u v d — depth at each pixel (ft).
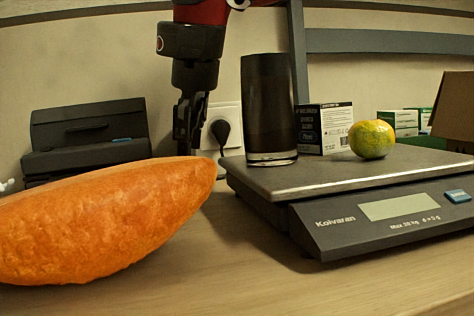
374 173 1.363
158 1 2.668
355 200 1.266
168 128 2.860
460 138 1.883
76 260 0.997
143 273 1.160
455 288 0.900
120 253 1.068
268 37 2.938
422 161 1.517
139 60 2.713
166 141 2.873
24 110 2.547
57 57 2.547
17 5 2.394
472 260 1.038
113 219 1.018
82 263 1.011
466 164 1.445
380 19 3.166
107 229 1.010
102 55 2.634
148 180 1.076
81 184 1.031
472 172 1.509
